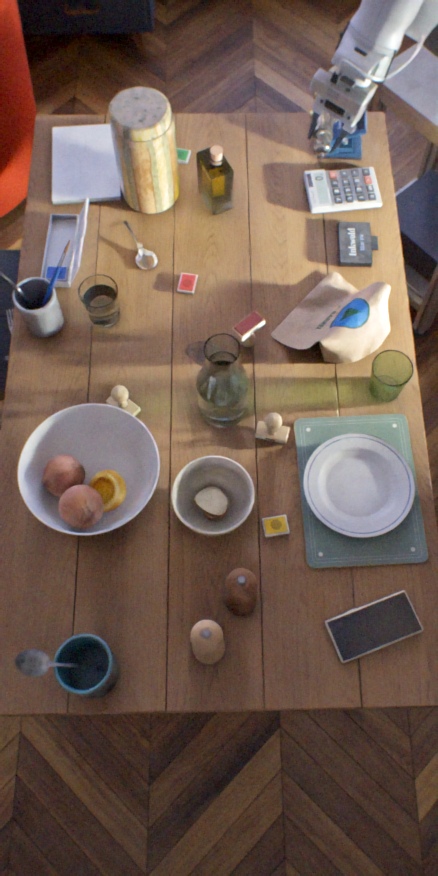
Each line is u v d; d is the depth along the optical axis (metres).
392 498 1.359
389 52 1.193
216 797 1.866
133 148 1.450
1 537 1.344
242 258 1.580
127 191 1.575
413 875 1.800
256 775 1.884
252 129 1.719
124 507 1.342
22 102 2.259
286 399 1.453
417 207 2.262
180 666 1.259
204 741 1.914
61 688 1.245
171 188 1.577
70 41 2.878
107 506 1.314
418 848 1.822
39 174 1.665
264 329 1.514
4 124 2.212
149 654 1.266
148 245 1.592
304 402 1.451
